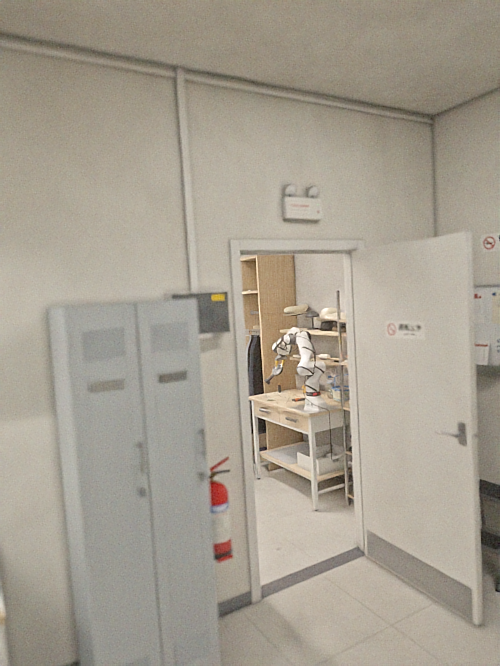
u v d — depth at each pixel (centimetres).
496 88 310.3
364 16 219.3
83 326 194.2
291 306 513.8
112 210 242.6
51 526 232.9
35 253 225.7
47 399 230.3
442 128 347.9
